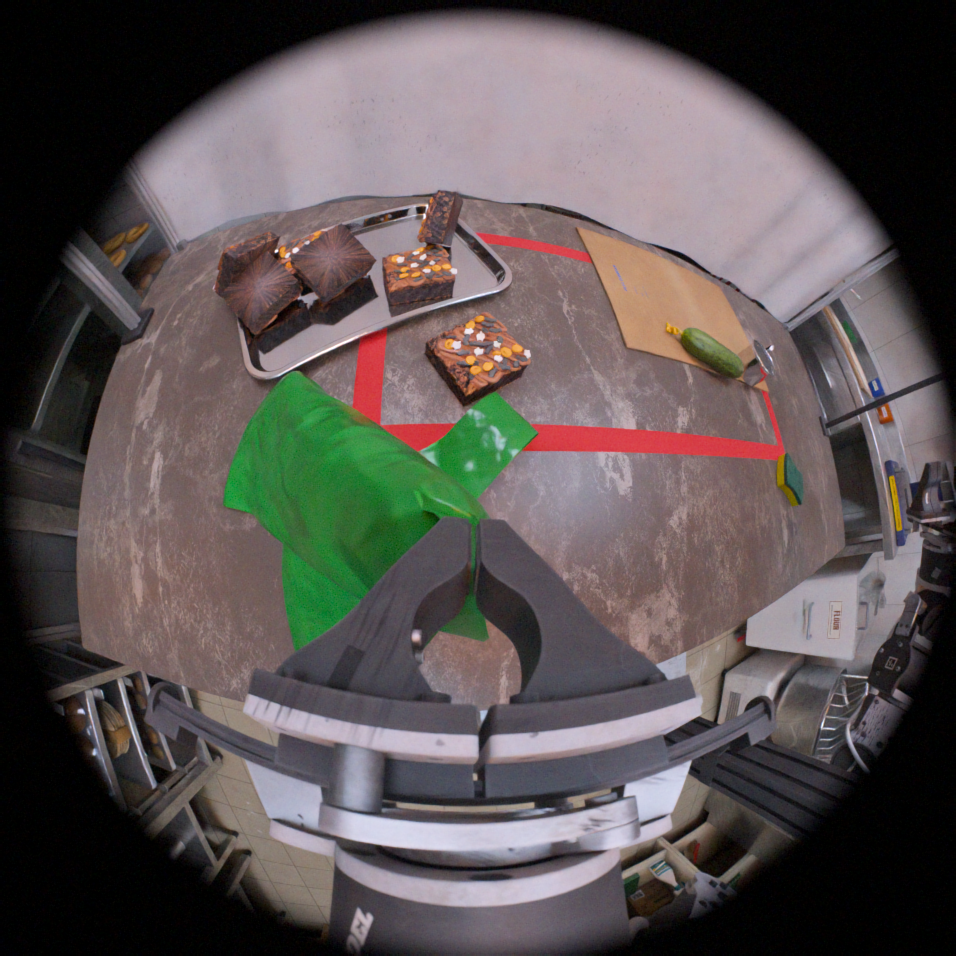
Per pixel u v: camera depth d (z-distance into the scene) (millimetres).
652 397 378
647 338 398
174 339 272
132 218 390
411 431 309
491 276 372
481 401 299
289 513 186
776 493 411
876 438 460
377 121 225
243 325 280
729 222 373
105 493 212
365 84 157
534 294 378
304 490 166
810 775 98
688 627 323
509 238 401
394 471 123
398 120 229
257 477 225
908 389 233
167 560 228
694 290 478
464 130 273
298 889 463
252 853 485
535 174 371
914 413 419
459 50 126
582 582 310
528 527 311
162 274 282
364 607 73
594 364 369
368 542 127
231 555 250
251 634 238
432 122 247
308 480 163
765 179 223
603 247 439
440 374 326
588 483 333
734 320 496
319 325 314
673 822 863
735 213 341
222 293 244
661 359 400
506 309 363
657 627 315
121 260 358
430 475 119
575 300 391
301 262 264
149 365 257
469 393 300
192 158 161
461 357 306
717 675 1095
